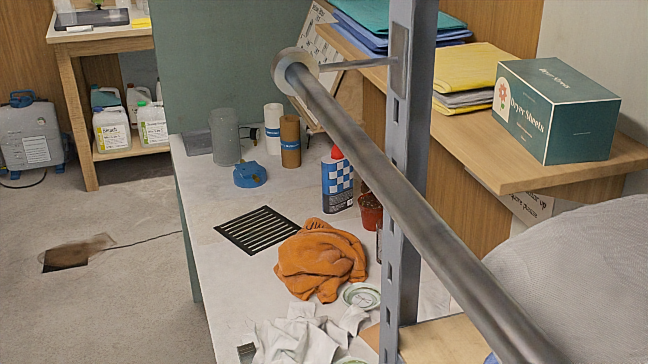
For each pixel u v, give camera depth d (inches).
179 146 86.00
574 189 34.29
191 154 82.97
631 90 33.66
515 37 43.21
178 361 93.86
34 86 147.39
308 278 56.79
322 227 62.21
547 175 30.52
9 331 100.29
